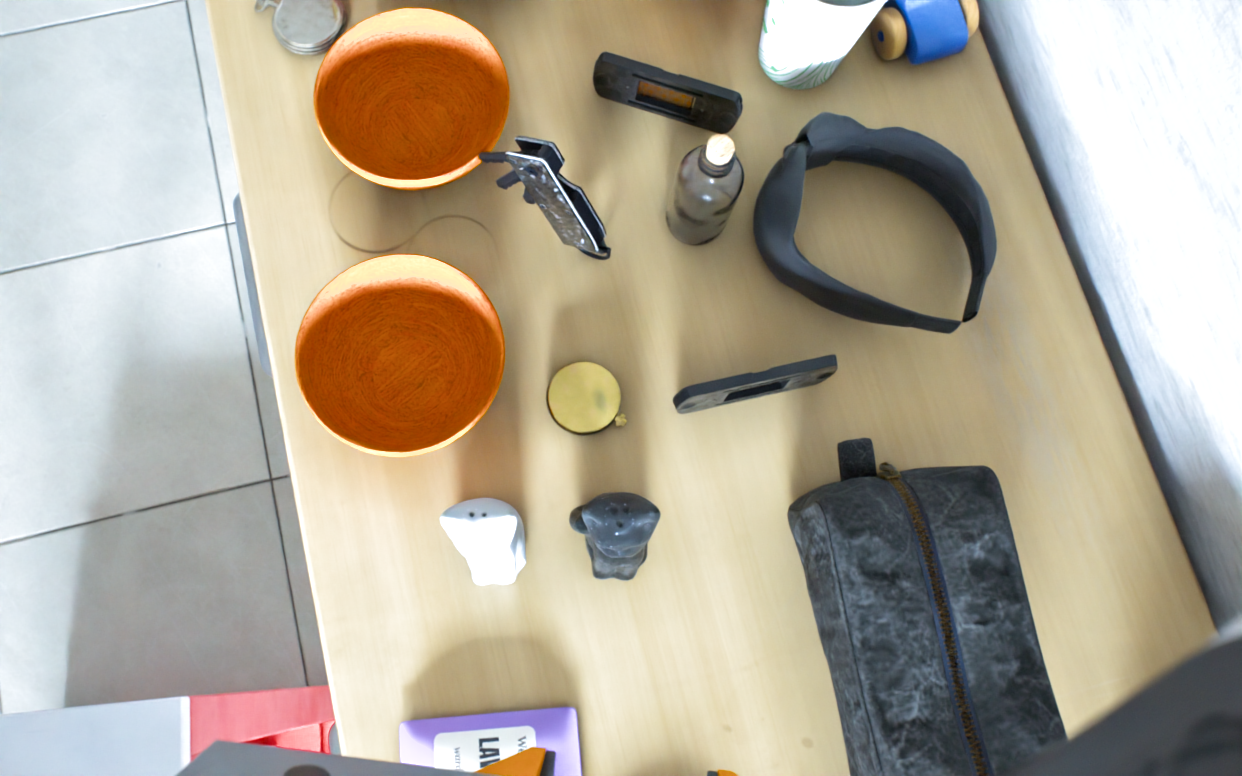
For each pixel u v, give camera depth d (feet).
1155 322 2.108
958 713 1.750
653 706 2.009
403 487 2.113
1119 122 2.077
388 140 2.286
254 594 4.816
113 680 4.710
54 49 5.538
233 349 5.120
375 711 2.001
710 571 2.077
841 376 2.184
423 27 2.238
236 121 2.321
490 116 2.234
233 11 2.394
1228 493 2.012
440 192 2.283
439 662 2.025
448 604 2.054
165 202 5.318
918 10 2.282
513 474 2.123
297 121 2.323
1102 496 2.125
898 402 2.171
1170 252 2.018
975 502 1.833
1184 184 1.939
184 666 4.729
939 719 1.737
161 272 5.220
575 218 2.059
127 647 4.748
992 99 2.357
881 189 2.296
